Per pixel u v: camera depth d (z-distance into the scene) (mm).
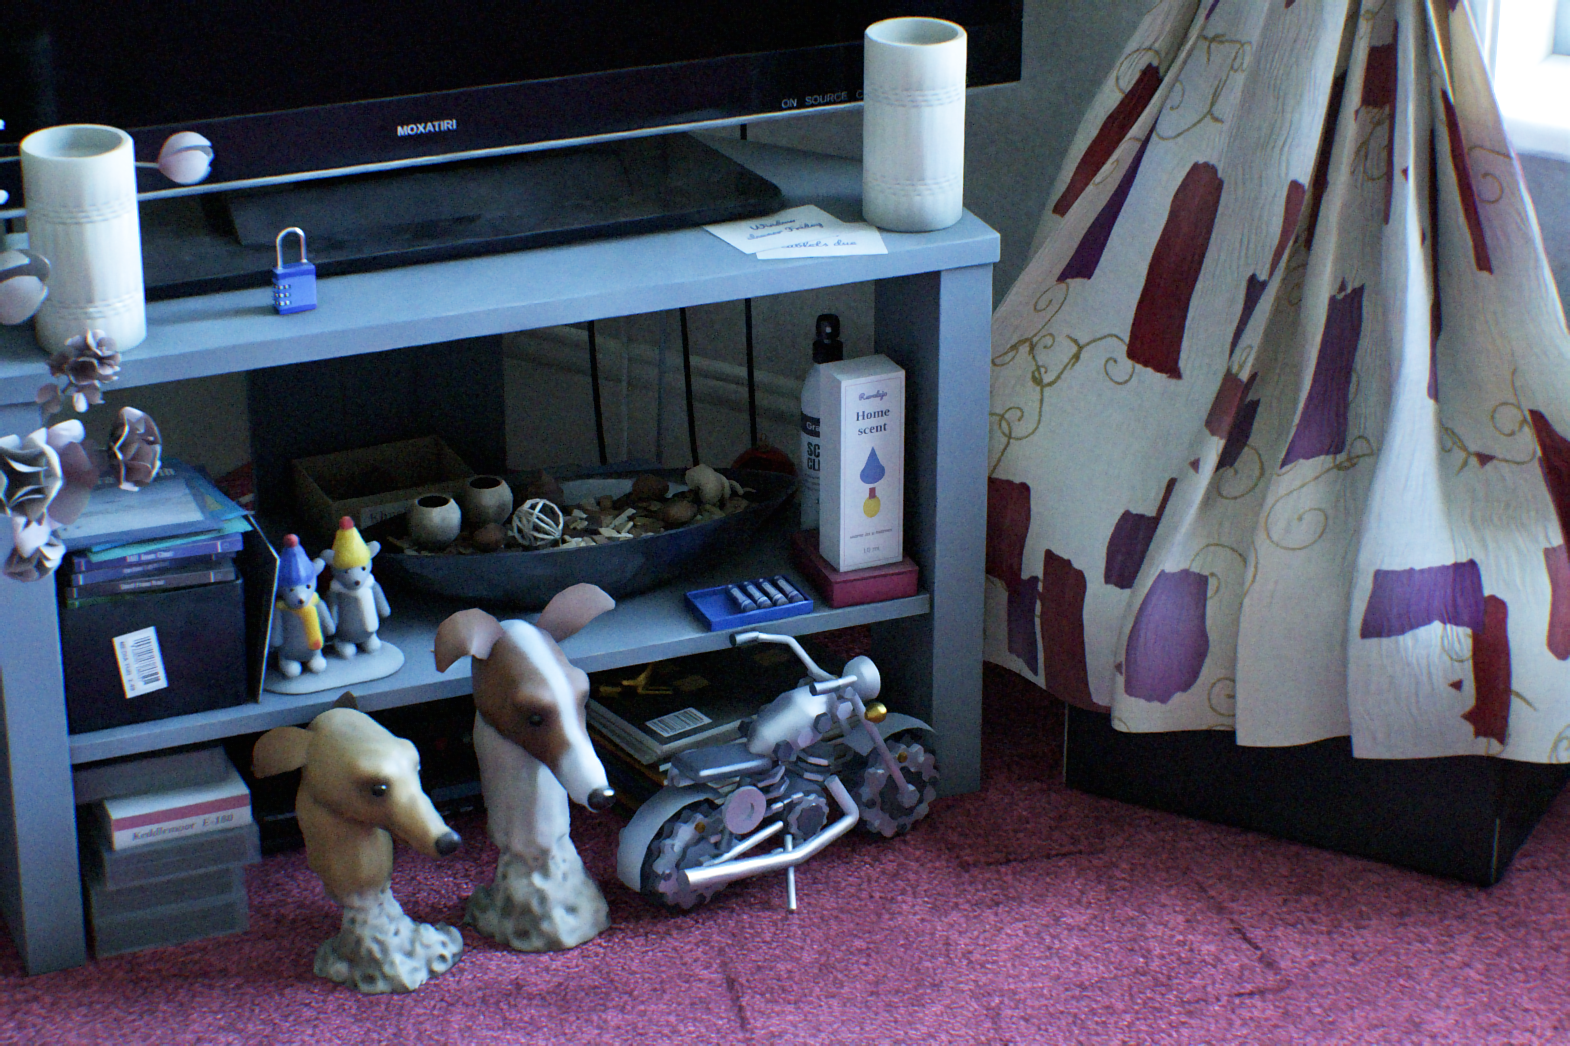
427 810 2849
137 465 2694
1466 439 3026
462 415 3299
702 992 2914
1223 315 3106
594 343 3353
